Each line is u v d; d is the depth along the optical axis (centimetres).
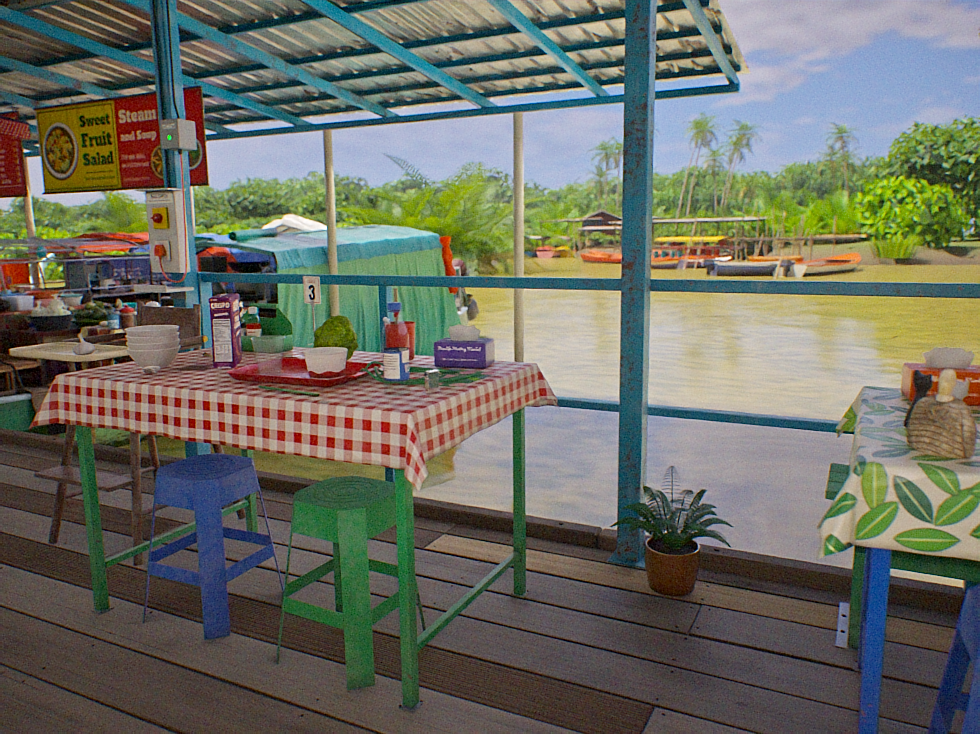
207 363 236.5
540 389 229.9
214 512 216.1
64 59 625.5
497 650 208.1
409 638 179.1
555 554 270.0
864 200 4274.1
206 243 749.4
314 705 184.6
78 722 179.4
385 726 176.4
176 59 326.3
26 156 959.5
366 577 191.7
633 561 261.8
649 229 246.1
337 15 484.4
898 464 125.6
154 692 190.8
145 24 543.1
